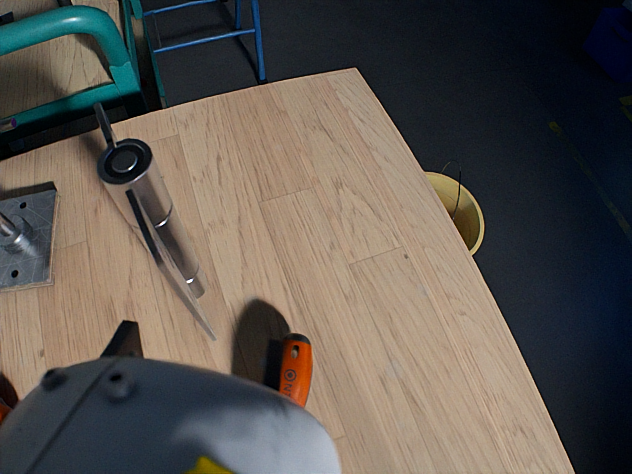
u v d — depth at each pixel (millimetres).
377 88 1608
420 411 232
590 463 959
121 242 275
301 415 72
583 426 1012
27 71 415
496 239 1304
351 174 312
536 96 1687
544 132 1574
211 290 263
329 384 239
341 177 310
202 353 243
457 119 1558
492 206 1367
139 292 259
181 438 55
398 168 318
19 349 233
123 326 99
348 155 321
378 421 229
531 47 1890
